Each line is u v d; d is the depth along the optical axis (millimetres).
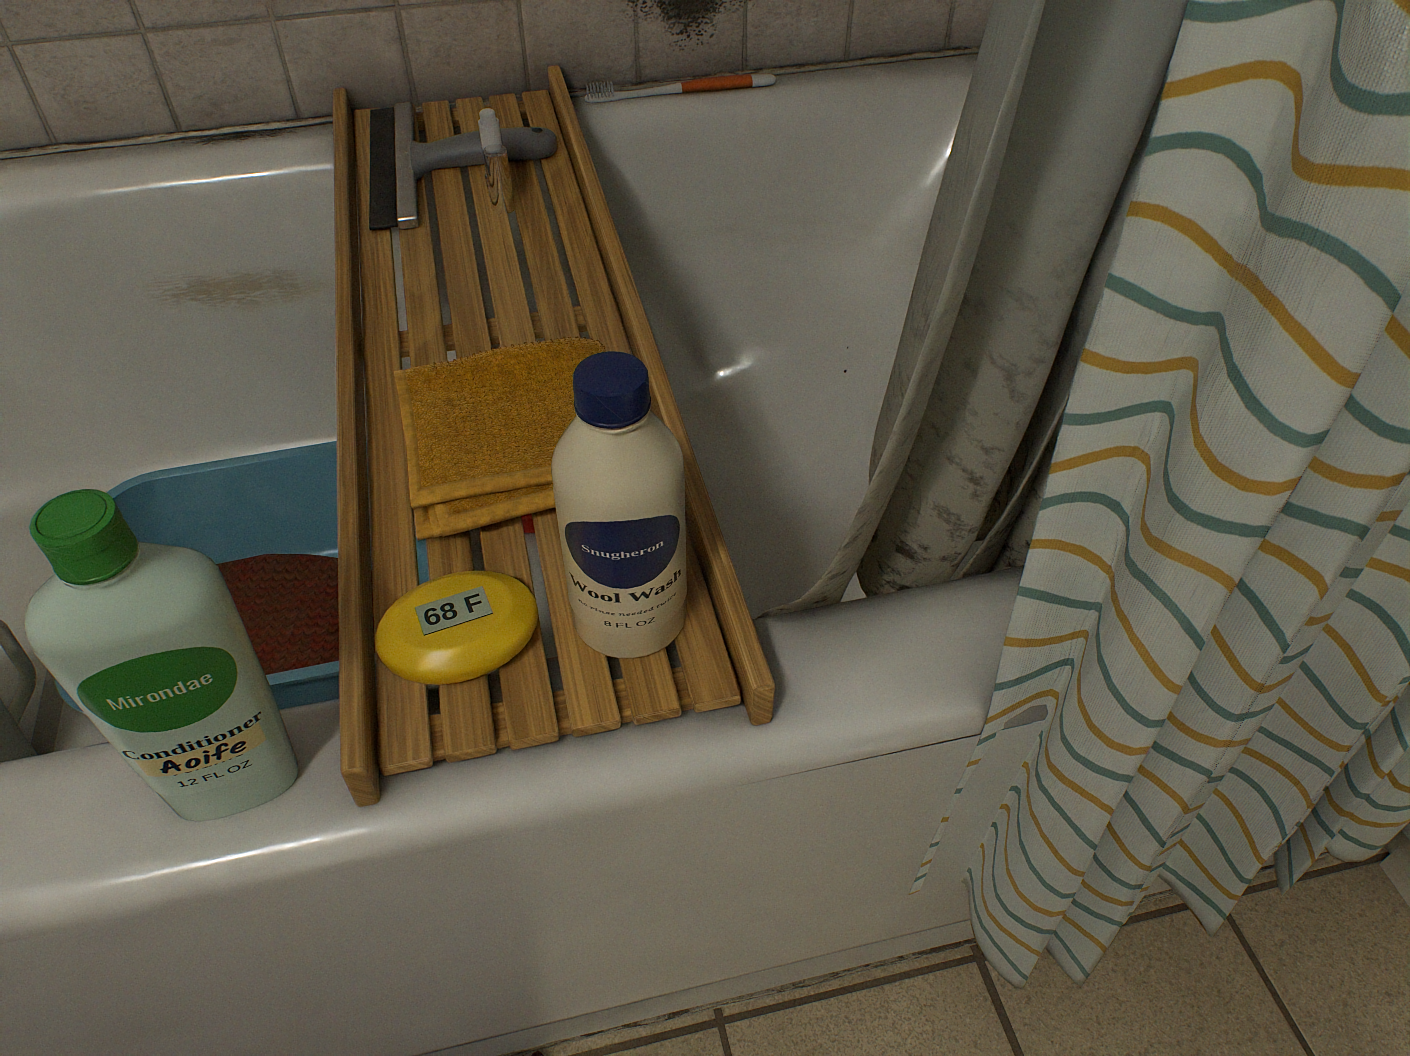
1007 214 473
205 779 490
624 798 537
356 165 922
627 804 540
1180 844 688
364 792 510
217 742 475
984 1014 813
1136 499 465
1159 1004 818
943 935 828
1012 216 472
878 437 575
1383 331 324
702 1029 808
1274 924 860
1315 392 347
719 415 1165
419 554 1039
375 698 559
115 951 526
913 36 1088
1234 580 403
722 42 1047
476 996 663
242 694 466
